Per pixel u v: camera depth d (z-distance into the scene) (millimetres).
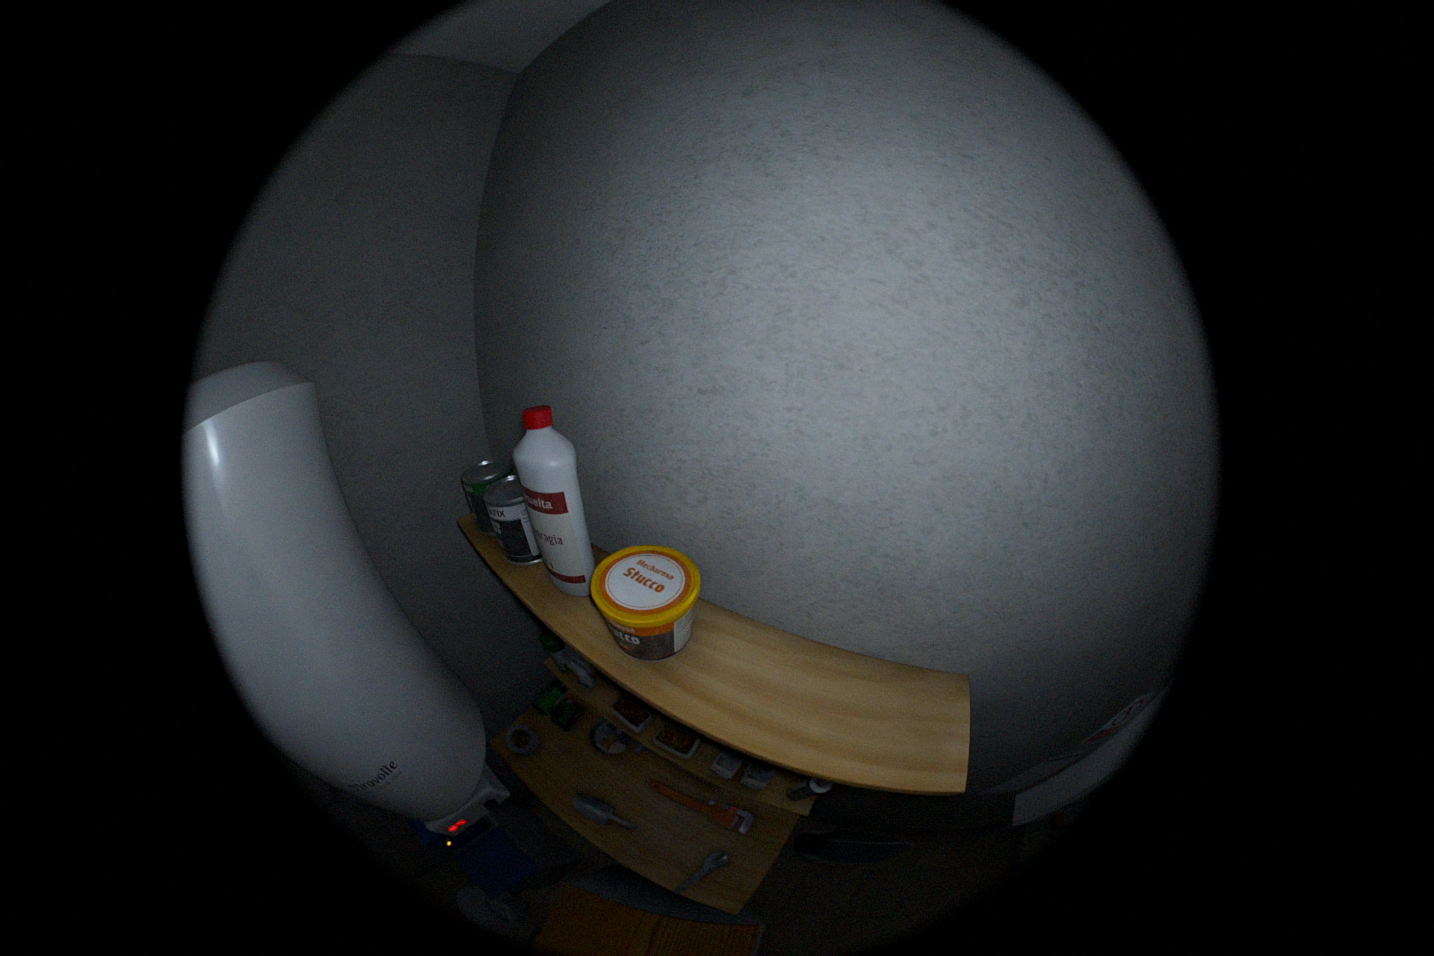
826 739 183
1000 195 78
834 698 226
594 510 439
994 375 141
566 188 269
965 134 63
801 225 178
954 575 197
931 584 212
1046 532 135
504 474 462
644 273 263
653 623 239
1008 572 163
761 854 298
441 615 522
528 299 374
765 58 95
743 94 132
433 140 181
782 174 164
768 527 288
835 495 242
